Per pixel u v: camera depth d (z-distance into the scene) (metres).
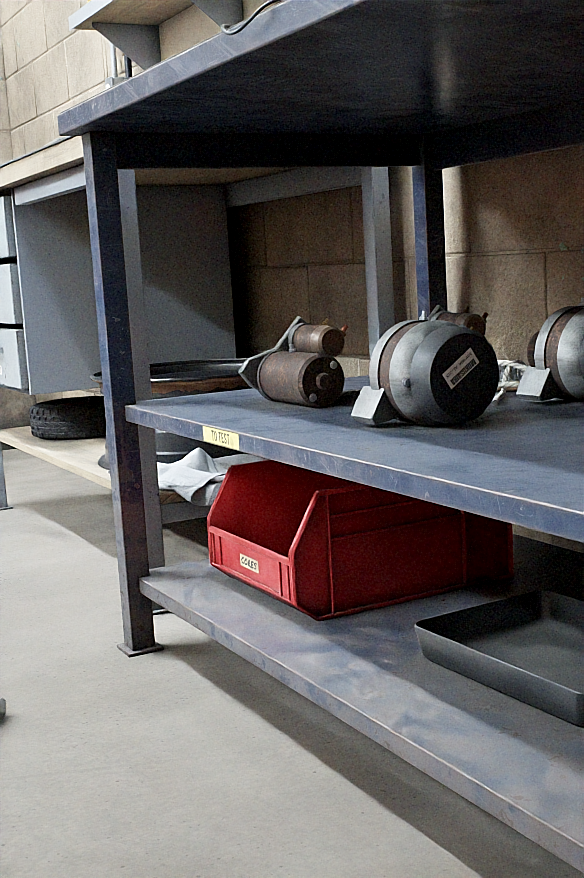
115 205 1.726
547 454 1.126
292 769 1.371
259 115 1.631
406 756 1.145
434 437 1.274
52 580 2.299
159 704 1.603
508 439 1.231
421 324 1.341
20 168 2.312
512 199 1.913
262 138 1.844
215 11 2.605
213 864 1.162
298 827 1.228
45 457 2.587
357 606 1.570
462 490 1.003
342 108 1.608
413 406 1.327
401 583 1.602
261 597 1.663
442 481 1.029
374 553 1.574
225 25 1.189
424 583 1.621
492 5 1.001
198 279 2.739
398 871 1.128
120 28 3.029
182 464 2.155
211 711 1.566
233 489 1.752
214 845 1.200
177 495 2.038
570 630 1.421
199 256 2.734
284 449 1.300
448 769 1.079
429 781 1.318
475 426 1.339
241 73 1.274
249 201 2.646
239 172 2.458
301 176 2.416
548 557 1.790
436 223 2.014
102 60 3.558
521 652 1.362
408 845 1.177
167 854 1.187
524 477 1.017
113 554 2.486
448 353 1.296
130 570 1.801
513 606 1.445
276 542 1.798
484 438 1.247
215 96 1.430
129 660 1.793
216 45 1.214
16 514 2.976
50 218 2.550
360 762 1.379
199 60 1.257
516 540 1.908
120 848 1.205
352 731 1.472
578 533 0.876
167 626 1.955
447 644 1.302
